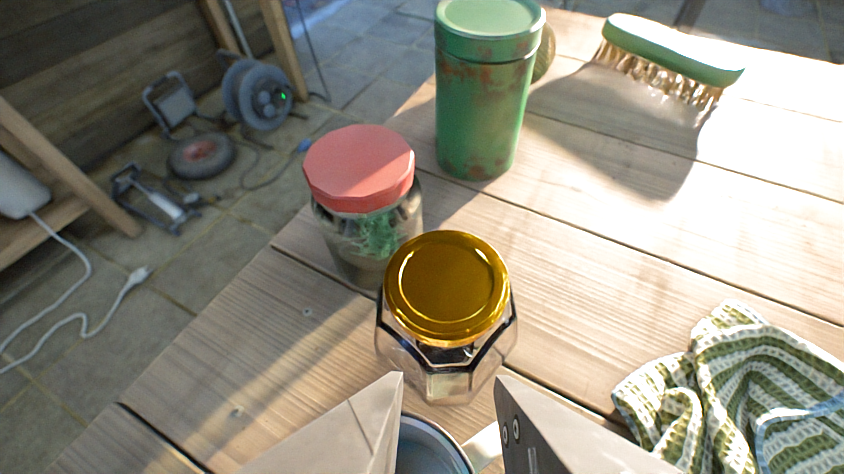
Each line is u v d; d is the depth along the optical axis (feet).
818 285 0.998
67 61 4.460
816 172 1.255
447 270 0.635
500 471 0.752
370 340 0.919
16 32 4.010
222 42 5.866
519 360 0.885
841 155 1.305
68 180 3.597
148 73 5.274
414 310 0.590
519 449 0.364
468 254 0.654
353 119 5.726
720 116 1.445
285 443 0.261
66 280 4.048
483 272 0.632
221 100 6.070
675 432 0.695
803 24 7.471
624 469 0.240
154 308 3.838
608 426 0.800
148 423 0.839
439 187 1.229
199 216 4.544
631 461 0.252
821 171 1.258
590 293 0.990
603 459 0.253
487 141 1.112
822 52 6.802
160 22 5.166
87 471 0.758
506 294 0.609
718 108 1.476
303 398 0.840
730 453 0.668
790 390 0.725
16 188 3.687
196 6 5.499
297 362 0.888
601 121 1.433
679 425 0.700
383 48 7.045
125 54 4.947
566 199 1.193
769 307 0.961
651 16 7.746
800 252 1.062
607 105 1.495
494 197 1.209
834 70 1.638
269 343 0.917
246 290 1.007
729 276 1.017
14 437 3.136
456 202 1.189
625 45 1.551
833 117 1.437
